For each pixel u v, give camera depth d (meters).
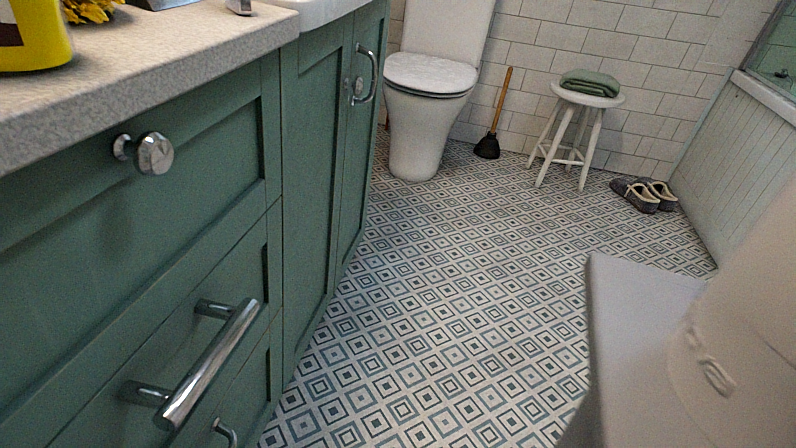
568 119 1.936
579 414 0.209
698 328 0.159
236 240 0.558
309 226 0.866
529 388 1.169
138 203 0.385
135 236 0.391
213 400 0.612
